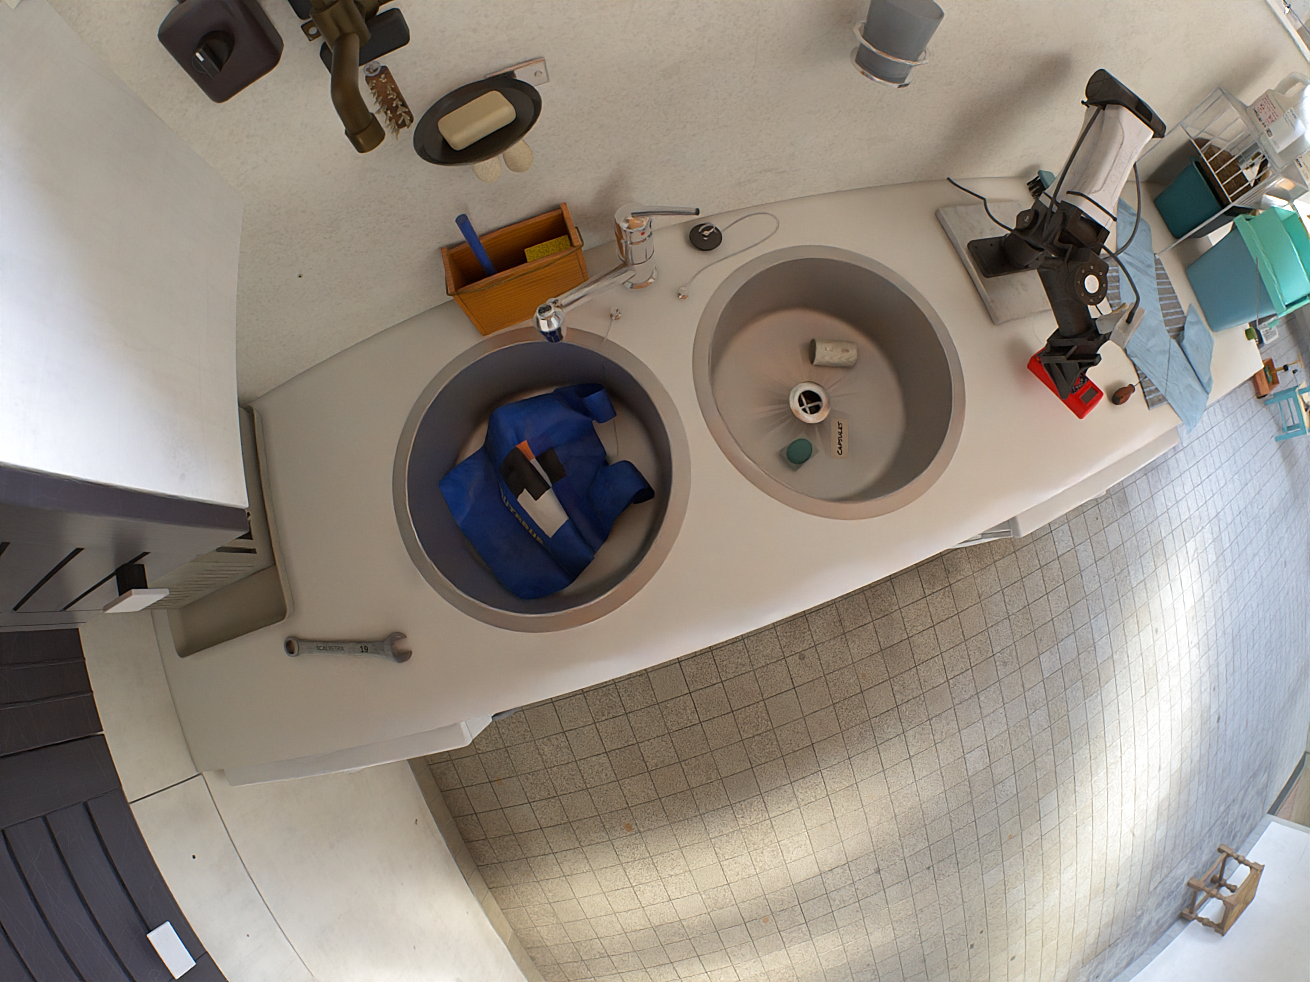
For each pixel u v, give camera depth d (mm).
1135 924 1338
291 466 668
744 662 1522
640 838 1458
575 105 425
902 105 519
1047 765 1472
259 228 385
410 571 654
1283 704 1447
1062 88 460
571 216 614
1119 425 683
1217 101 365
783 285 770
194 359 265
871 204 717
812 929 1413
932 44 399
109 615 530
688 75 422
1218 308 660
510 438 751
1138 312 461
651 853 1453
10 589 144
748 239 706
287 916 625
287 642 632
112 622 533
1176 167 669
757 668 1521
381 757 677
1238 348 714
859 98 500
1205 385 678
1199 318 714
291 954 566
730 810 1470
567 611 648
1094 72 369
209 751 615
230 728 622
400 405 678
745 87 457
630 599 652
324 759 674
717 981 1387
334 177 382
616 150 515
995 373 688
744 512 664
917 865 1438
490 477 820
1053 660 1516
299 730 626
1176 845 1389
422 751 680
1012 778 1470
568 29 325
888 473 800
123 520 182
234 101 232
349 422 675
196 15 119
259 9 160
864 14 354
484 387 758
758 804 1472
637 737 1496
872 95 495
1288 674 1469
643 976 1390
